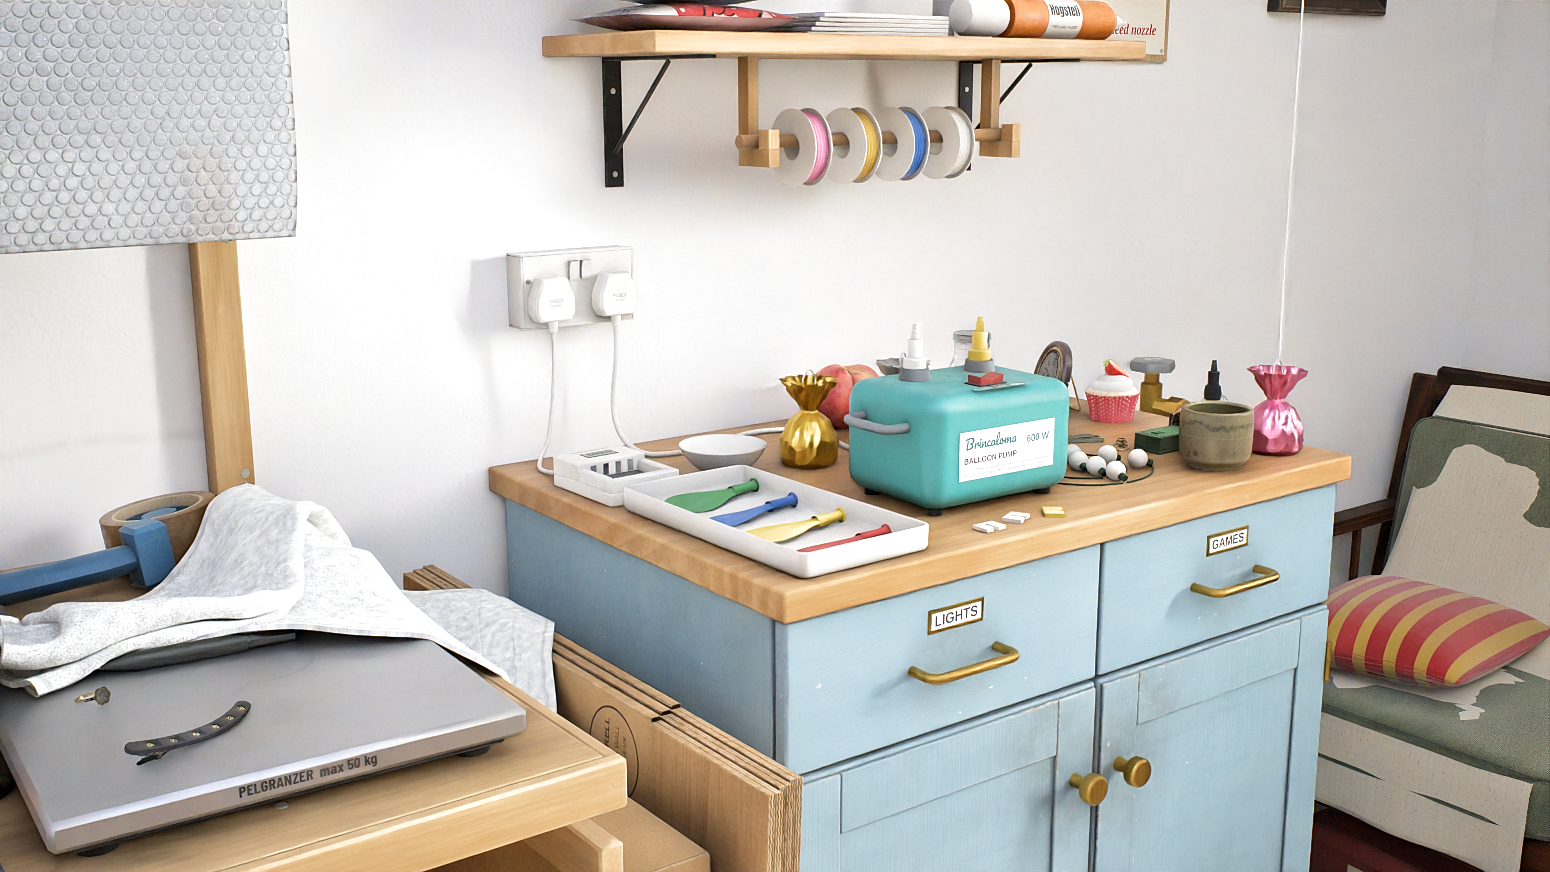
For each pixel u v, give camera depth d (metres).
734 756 1.209
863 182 2.026
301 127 1.572
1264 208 2.546
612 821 1.214
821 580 1.349
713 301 1.915
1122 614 1.613
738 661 1.402
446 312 1.702
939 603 1.447
